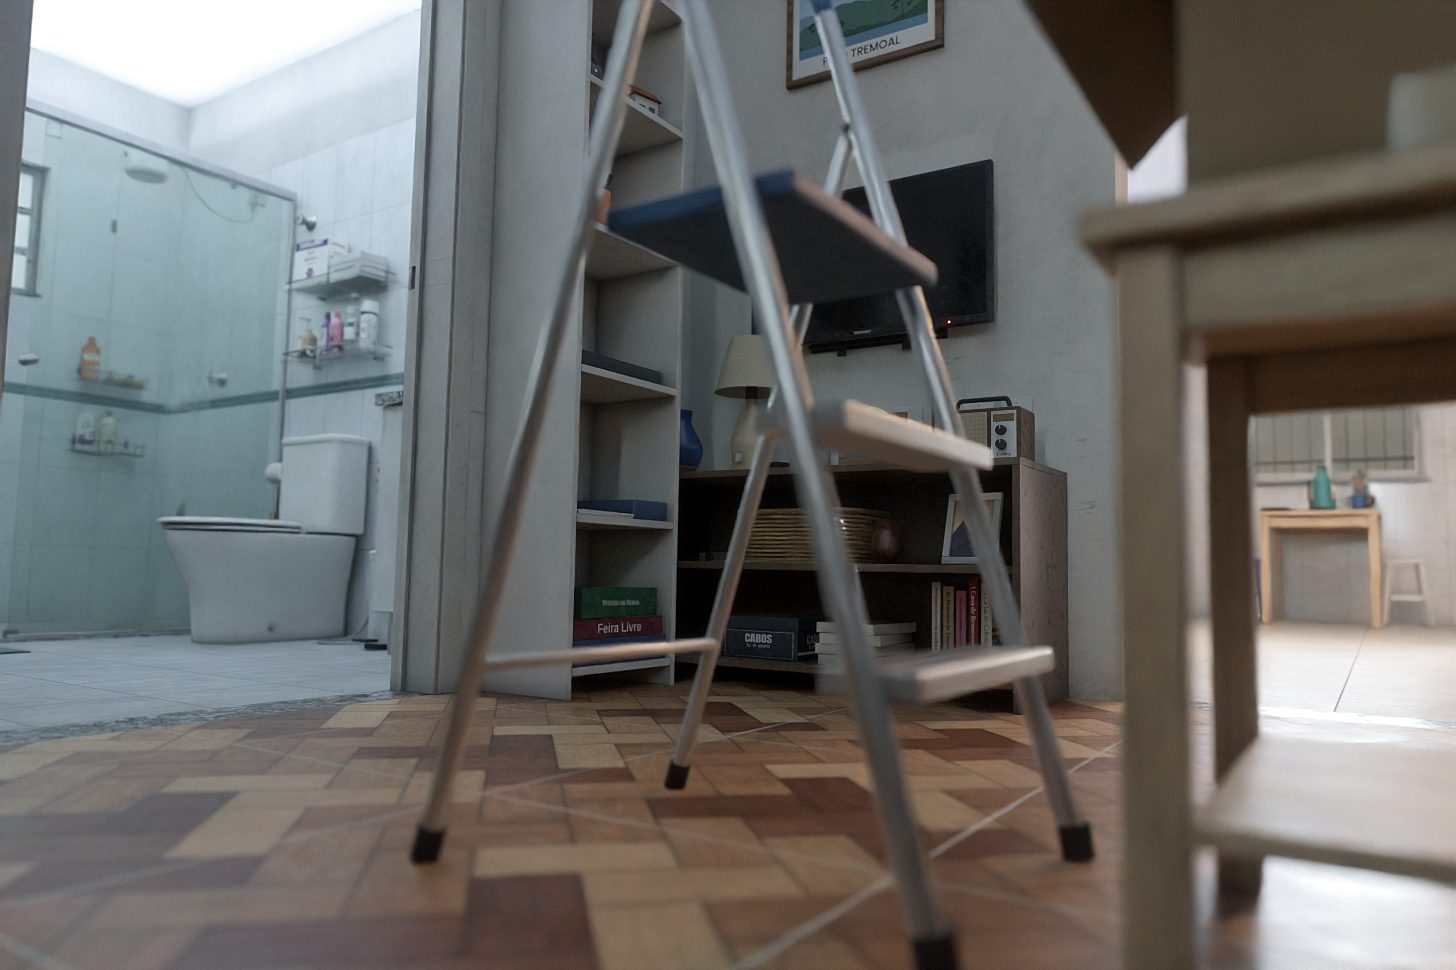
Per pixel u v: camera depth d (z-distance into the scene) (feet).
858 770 4.990
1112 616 8.006
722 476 8.617
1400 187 1.894
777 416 2.839
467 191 7.947
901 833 2.451
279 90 15.209
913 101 9.338
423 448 7.840
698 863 3.363
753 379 8.888
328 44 14.472
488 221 8.180
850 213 3.240
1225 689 3.243
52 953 2.495
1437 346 3.034
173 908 2.833
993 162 8.585
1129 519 2.173
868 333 9.053
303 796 4.211
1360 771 2.649
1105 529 8.089
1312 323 2.878
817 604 9.435
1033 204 8.631
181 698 7.094
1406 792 2.395
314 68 14.745
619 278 9.110
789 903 2.977
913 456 3.379
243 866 3.234
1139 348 2.190
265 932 2.664
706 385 10.382
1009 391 8.615
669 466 8.626
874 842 3.667
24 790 4.222
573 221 3.158
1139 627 2.145
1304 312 2.053
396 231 13.346
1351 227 2.019
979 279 8.512
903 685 2.567
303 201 14.582
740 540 4.394
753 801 4.278
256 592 11.948
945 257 8.696
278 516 14.279
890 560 7.949
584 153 7.722
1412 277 1.956
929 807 4.231
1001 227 8.772
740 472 8.517
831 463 9.507
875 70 9.586
